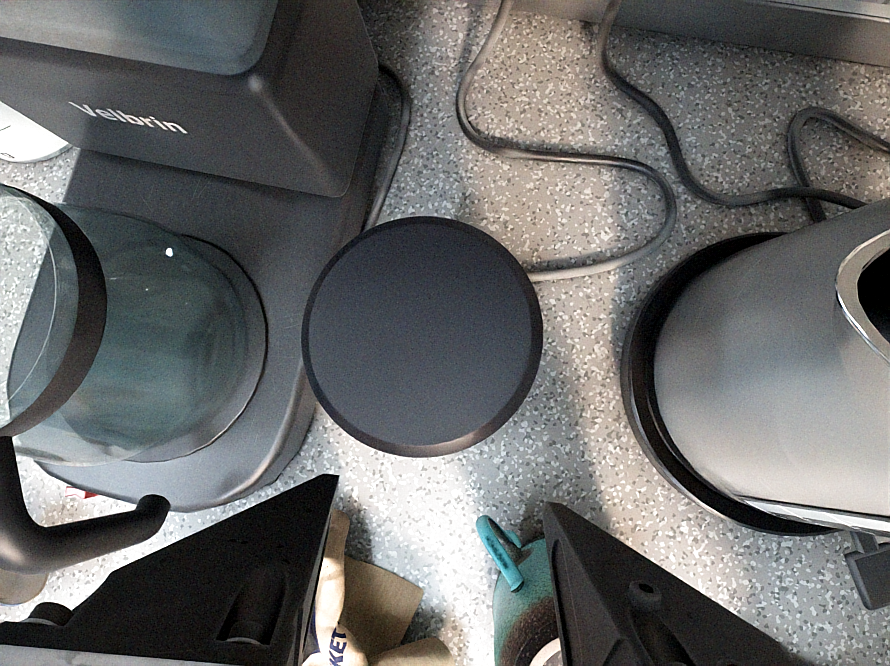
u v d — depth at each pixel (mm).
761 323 213
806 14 344
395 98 397
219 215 345
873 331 146
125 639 76
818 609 328
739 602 332
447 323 141
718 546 337
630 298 363
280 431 323
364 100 327
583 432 353
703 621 103
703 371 260
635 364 337
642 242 368
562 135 383
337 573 303
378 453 361
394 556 351
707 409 261
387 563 351
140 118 273
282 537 107
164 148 312
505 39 397
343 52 282
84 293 207
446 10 404
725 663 88
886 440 163
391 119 395
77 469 329
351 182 343
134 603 83
